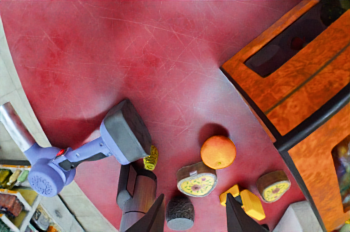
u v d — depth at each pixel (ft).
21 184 5.751
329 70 0.375
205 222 1.591
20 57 0.880
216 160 0.979
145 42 0.860
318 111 0.329
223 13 0.783
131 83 0.962
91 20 0.804
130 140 0.853
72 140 1.151
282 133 0.385
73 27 0.817
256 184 1.331
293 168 0.378
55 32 0.825
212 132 1.099
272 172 1.258
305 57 0.475
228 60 0.883
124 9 0.783
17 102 4.668
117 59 0.901
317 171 0.387
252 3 0.751
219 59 0.892
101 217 7.287
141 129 0.972
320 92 0.364
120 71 0.931
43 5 0.753
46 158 1.006
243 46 0.855
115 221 1.615
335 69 0.360
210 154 0.987
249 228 0.267
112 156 1.205
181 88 0.971
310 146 0.347
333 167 0.383
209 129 1.089
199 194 1.220
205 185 1.169
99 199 1.448
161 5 0.775
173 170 1.253
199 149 1.162
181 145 1.148
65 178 1.003
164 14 0.795
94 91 0.985
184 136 1.116
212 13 0.786
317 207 0.473
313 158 0.364
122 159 0.893
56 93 0.991
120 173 1.160
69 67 0.918
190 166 1.218
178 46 0.867
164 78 0.947
